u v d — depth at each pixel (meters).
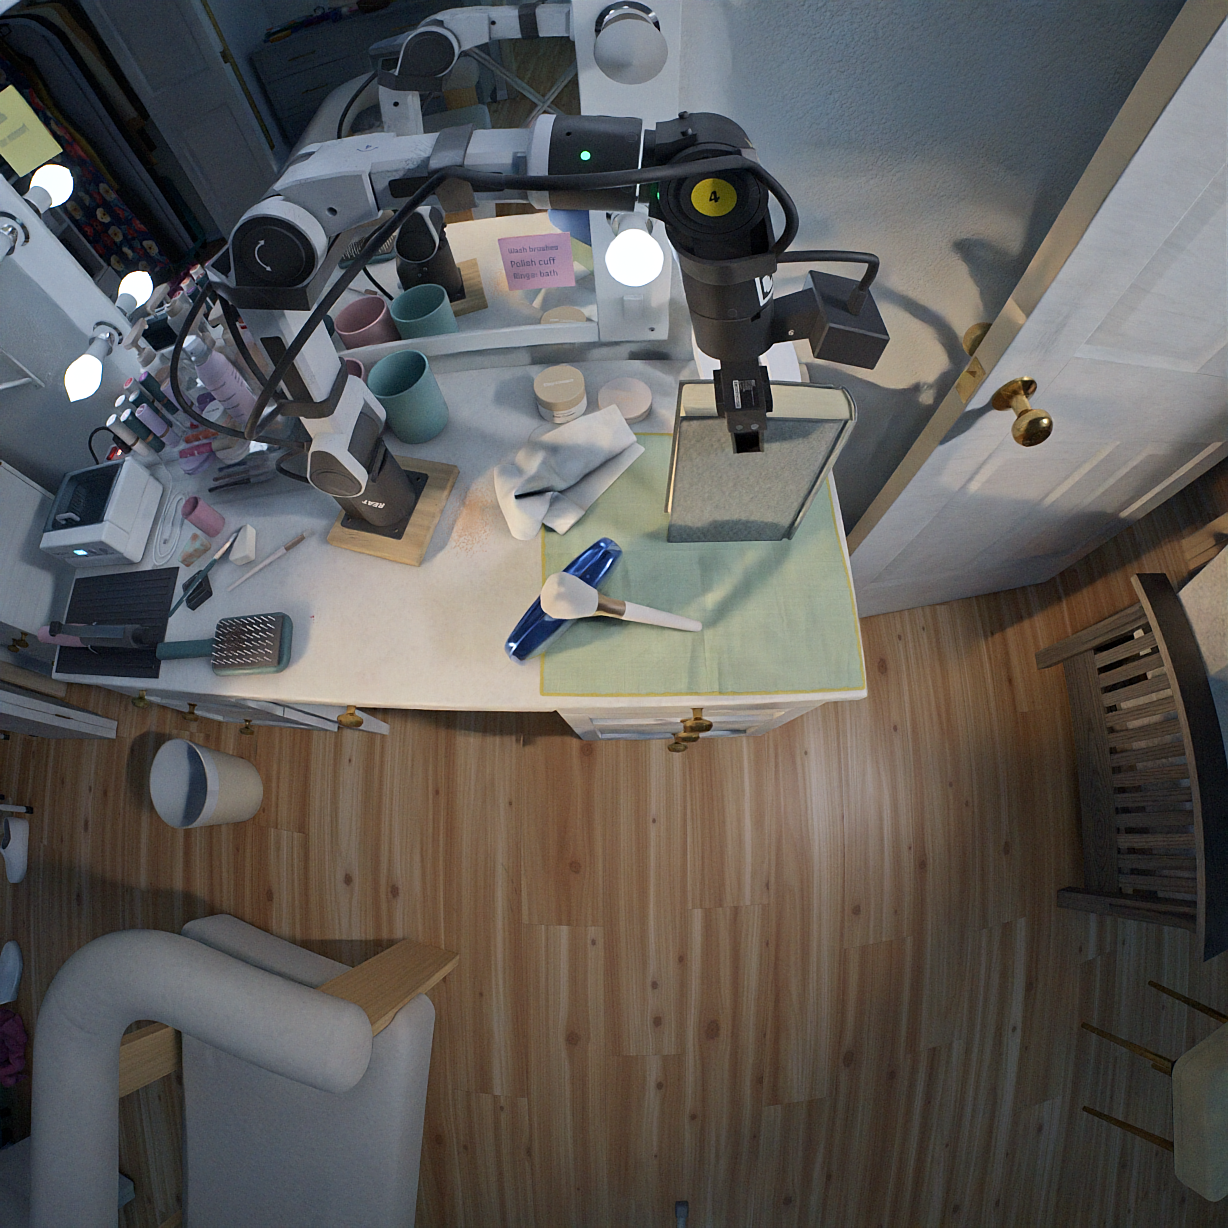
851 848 1.179
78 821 1.222
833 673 0.563
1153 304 0.337
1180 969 0.919
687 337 0.682
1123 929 1.003
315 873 1.197
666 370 0.703
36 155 0.250
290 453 0.501
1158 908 0.715
